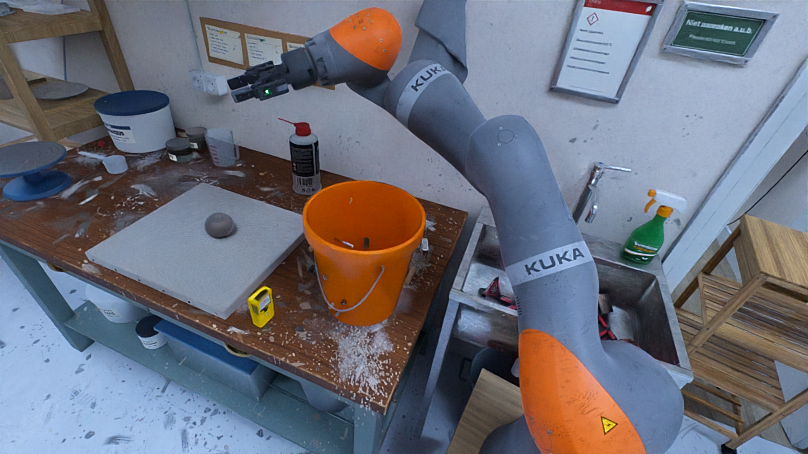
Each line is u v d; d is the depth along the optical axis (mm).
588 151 1040
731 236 1387
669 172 991
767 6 755
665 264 1115
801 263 1139
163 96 1463
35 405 1407
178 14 1305
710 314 1311
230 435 1382
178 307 873
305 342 827
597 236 1169
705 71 848
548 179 559
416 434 1411
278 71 740
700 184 979
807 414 1497
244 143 1532
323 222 863
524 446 655
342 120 1290
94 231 1054
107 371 1535
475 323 965
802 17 745
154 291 904
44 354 1569
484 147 575
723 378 1360
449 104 663
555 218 560
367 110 1232
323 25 1129
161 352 1411
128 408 1427
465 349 1701
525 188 554
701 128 911
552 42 930
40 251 980
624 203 1081
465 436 839
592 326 521
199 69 1383
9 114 1414
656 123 941
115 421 1387
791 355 1196
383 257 690
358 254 675
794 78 792
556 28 910
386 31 735
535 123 1052
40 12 1331
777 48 783
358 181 873
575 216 1081
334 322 877
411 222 854
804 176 2090
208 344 1222
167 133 1457
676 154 962
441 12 907
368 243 939
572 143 1044
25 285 1350
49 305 1411
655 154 980
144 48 1452
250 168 1402
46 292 1387
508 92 1034
